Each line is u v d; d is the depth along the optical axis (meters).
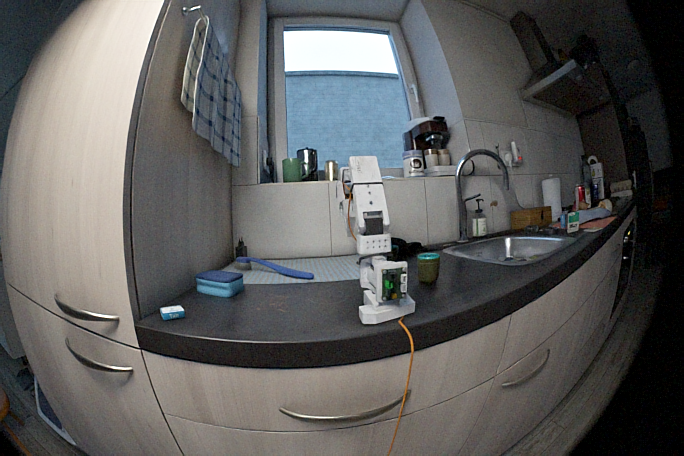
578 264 0.236
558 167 0.858
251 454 0.216
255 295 0.420
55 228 0.263
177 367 0.240
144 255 0.308
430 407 0.225
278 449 0.219
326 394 0.236
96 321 0.225
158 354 0.242
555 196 0.691
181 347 0.239
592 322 0.205
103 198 0.269
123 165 0.274
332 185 0.855
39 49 0.326
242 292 0.438
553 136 0.883
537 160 0.863
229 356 0.239
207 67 0.465
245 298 0.402
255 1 0.979
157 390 0.233
